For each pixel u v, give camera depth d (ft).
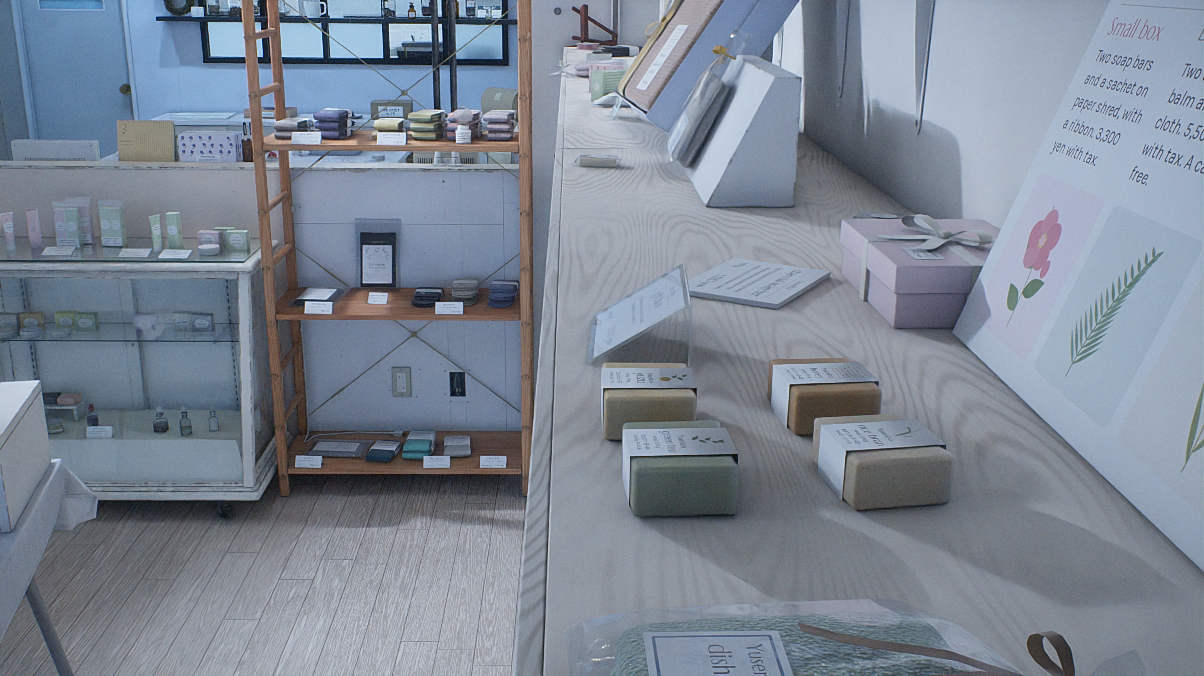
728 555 1.820
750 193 4.464
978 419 2.384
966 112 3.844
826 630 1.384
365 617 11.074
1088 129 2.591
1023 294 2.630
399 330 14.264
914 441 2.023
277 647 10.572
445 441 14.031
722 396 2.498
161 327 12.715
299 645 10.607
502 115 12.616
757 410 2.420
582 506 1.980
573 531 1.892
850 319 3.059
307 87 25.661
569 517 1.940
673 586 1.727
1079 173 2.563
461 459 13.752
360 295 13.657
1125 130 2.432
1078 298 2.391
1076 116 2.667
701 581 1.742
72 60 25.658
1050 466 2.161
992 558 1.819
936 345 2.854
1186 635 1.613
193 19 24.704
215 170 13.623
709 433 2.048
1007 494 2.043
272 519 13.011
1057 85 3.127
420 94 25.757
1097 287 2.334
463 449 13.812
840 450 2.005
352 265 14.003
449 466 13.524
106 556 12.161
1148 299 2.148
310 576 11.806
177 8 24.856
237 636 10.738
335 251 13.947
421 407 14.576
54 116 26.019
